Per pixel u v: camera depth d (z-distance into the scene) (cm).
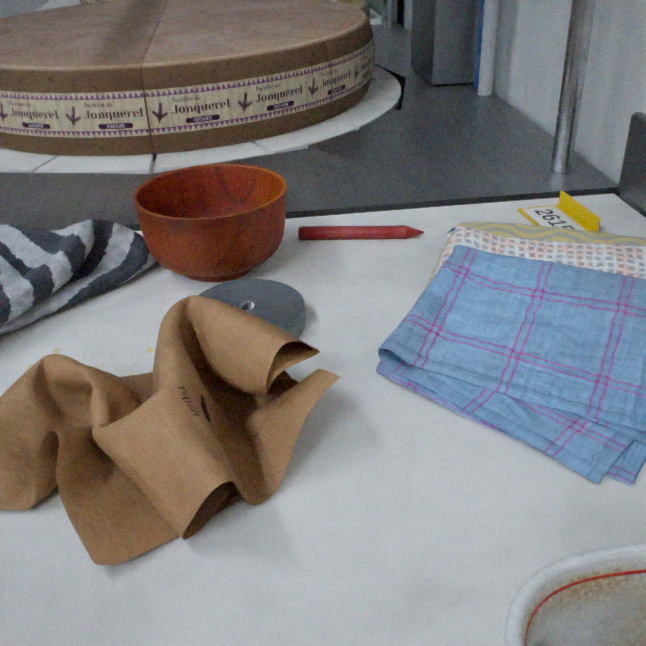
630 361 43.0
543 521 35.1
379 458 39.4
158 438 34.1
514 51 101.4
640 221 65.1
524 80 99.0
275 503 36.8
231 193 62.3
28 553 34.4
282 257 60.9
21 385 40.6
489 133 88.7
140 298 55.6
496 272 48.8
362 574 32.8
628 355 43.3
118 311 54.0
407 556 33.6
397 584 32.3
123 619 31.1
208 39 92.2
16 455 38.6
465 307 47.1
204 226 51.7
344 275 57.8
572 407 41.3
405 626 30.4
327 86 91.7
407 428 41.5
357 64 96.6
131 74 80.2
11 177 80.5
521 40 98.6
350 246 62.3
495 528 34.9
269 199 60.4
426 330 45.8
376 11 192.1
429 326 45.9
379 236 63.0
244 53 83.6
